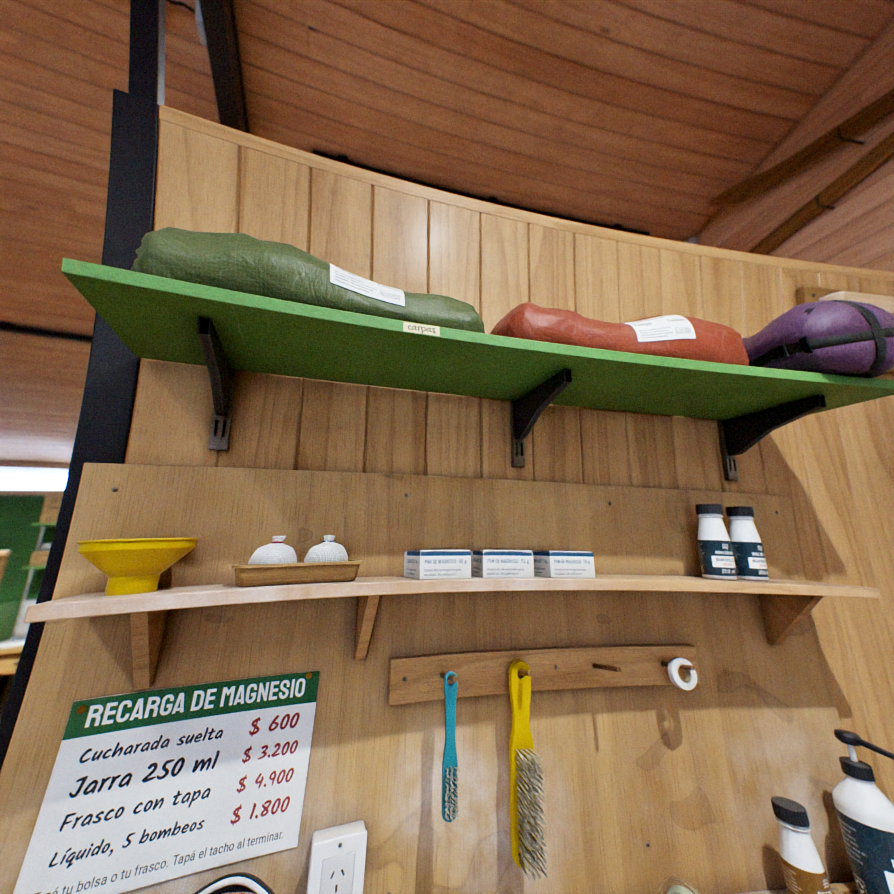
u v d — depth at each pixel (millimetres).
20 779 700
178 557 709
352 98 2033
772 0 1942
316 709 803
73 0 1811
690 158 2380
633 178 2425
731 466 1174
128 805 720
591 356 802
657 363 841
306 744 789
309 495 863
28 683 717
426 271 1047
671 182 2470
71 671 730
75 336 3088
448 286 1056
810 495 1245
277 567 709
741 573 1021
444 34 1887
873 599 1224
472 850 837
